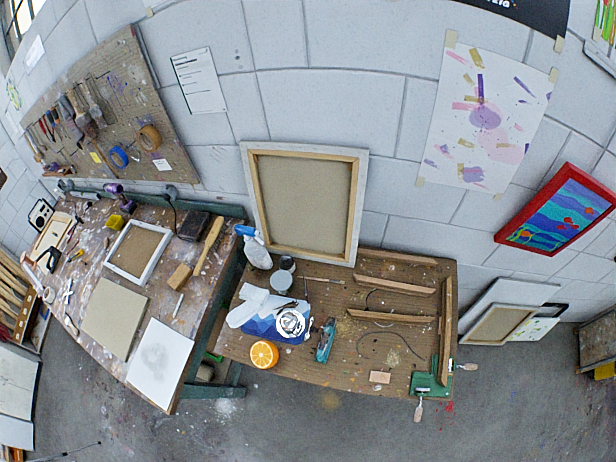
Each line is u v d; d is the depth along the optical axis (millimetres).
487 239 818
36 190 1544
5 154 954
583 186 411
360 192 735
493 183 609
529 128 429
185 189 1036
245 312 891
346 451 1109
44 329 1464
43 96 551
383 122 574
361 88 512
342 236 900
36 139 806
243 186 923
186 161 815
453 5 283
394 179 722
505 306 1097
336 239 918
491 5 245
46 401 1002
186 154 837
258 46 464
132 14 359
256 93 580
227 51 481
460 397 1215
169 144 755
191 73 539
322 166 726
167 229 1033
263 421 1251
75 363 1362
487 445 950
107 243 1035
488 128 483
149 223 1105
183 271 897
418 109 514
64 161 1021
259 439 1175
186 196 1079
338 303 902
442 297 865
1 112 636
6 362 691
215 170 879
